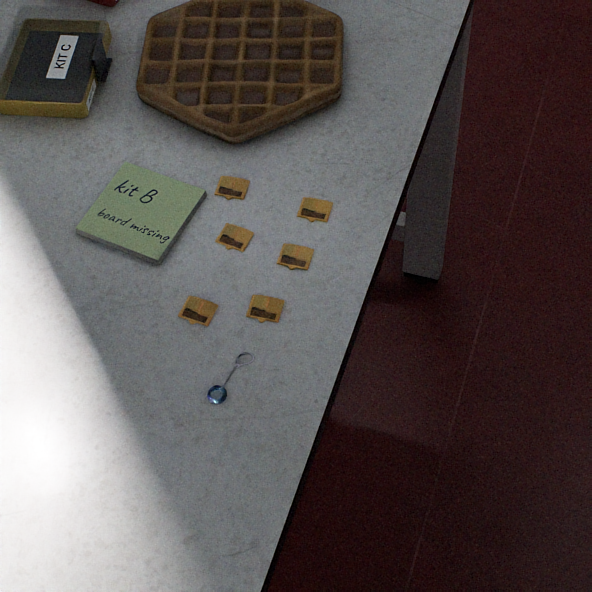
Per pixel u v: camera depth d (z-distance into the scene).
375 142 0.859
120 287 0.790
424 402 1.562
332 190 0.832
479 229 1.740
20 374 0.751
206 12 0.940
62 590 0.659
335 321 0.762
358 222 0.813
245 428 0.717
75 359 0.756
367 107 0.882
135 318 0.773
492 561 1.419
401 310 1.657
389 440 1.530
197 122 0.861
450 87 1.313
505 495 1.472
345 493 1.487
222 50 0.910
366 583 1.412
